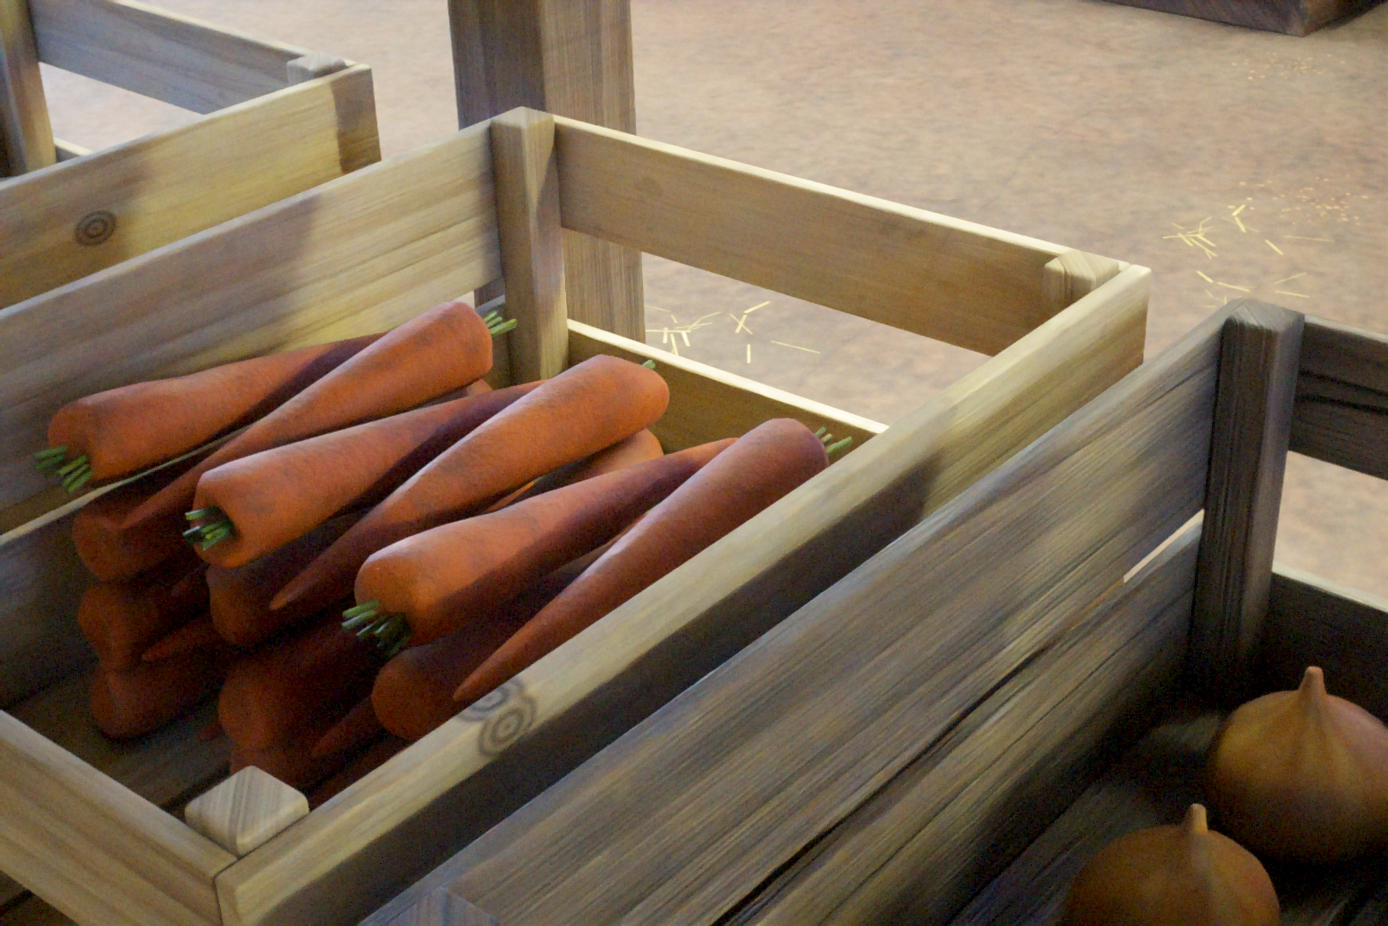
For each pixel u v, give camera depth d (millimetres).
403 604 566
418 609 562
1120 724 675
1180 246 1583
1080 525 603
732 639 541
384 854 451
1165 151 1771
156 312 724
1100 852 579
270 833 432
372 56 2080
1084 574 616
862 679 526
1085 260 682
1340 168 1723
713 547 531
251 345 764
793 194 765
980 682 581
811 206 761
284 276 767
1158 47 2034
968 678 574
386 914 409
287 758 650
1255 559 671
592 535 613
